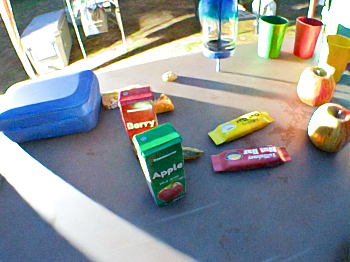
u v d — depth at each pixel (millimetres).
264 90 504
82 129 440
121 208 330
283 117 439
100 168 385
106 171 379
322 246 262
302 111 447
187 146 406
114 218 319
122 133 440
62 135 446
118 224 312
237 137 401
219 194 335
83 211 329
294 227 286
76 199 344
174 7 3751
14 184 369
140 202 335
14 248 286
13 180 375
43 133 431
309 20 575
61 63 2437
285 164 361
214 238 289
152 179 274
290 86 509
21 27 4047
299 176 342
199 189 344
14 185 367
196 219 310
